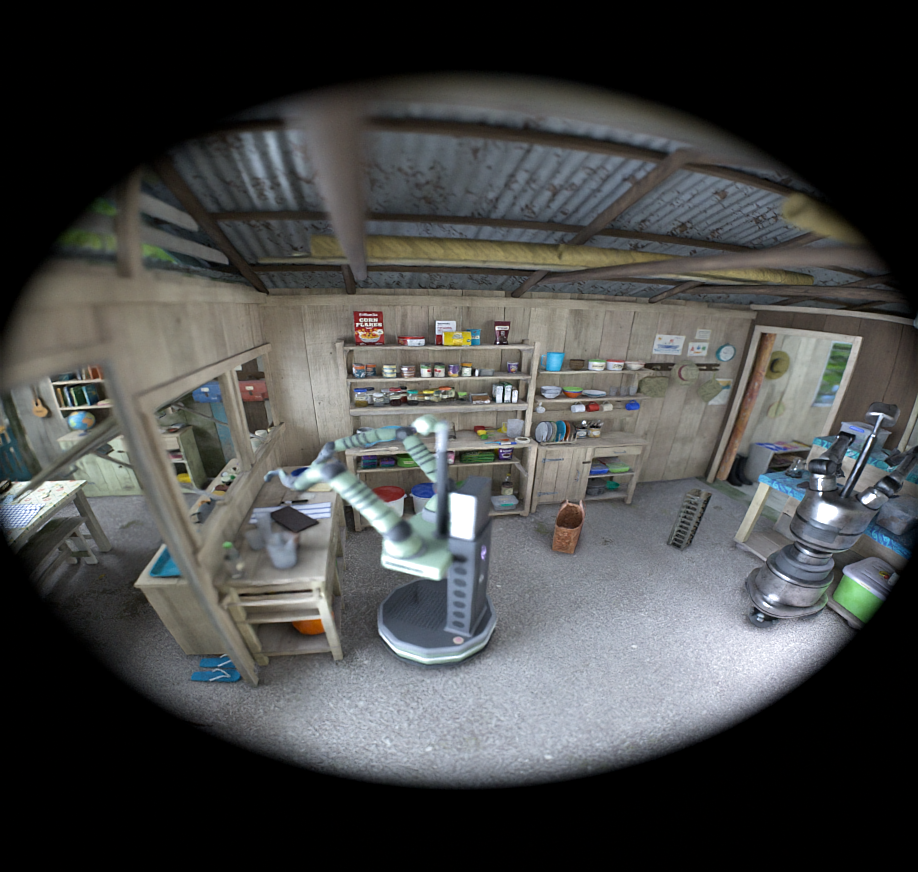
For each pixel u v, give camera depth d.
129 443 1.137
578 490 3.633
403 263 2.140
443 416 3.463
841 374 6.462
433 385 3.316
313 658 2.005
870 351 2.584
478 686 1.866
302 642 1.957
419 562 1.658
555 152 1.395
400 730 1.599
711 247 2.209
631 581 2.698
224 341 2.037
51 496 2.336
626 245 2.339
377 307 2.951
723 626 2.230
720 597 2.496
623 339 3.468
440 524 1.815
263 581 1.643
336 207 0.648
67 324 0.865
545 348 3.363
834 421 2.933
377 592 2.568
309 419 3.240
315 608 1.865
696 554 2.998
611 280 2.867
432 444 3.172
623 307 3.277
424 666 1.901
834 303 3.361
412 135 1.260
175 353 1.480
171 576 1.741
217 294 1.791
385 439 2.011
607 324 3.375
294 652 1.919
